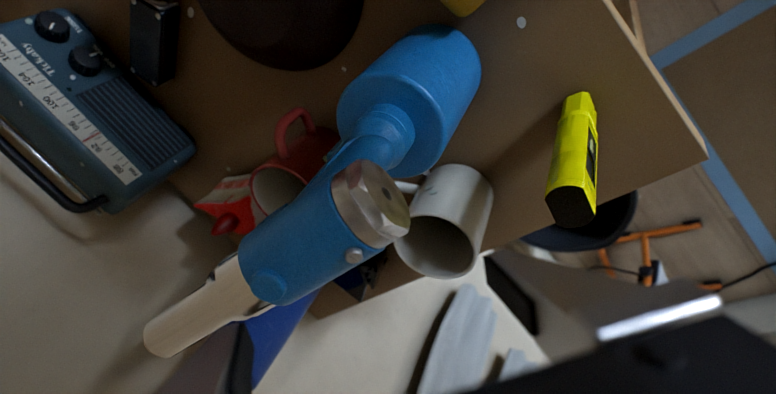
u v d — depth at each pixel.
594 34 0.340
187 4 0.462
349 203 0.177
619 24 0.330
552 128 0.394
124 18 0.505
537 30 0.353
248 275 0.199
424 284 0.977
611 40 0.338
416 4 0.376
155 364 0.569
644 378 0.062
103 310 0.555
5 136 0.561
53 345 0.508
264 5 0.373
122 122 0.512
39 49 0.477
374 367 0.796
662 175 0.383
